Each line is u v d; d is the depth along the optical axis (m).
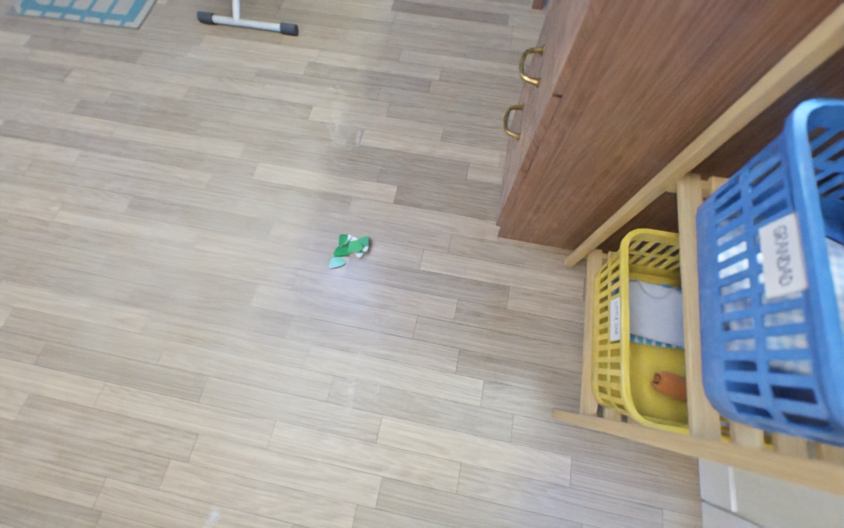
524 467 0.820
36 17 1.377
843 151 0.518
